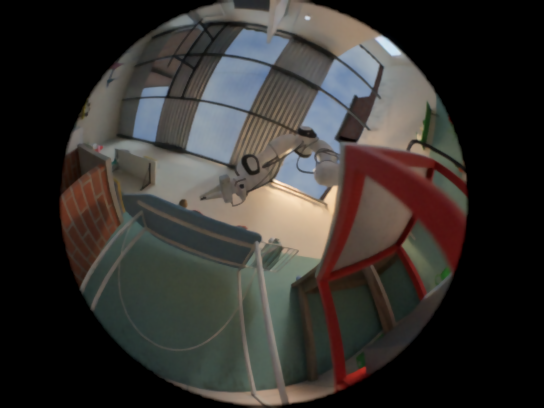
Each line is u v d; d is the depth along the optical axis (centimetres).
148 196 43.1
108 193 34.8
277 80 131.3
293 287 77.2
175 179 122.1
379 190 18.7
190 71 105.5
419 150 61.1
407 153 12.1
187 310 40.5
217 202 123.9
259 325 48.3
